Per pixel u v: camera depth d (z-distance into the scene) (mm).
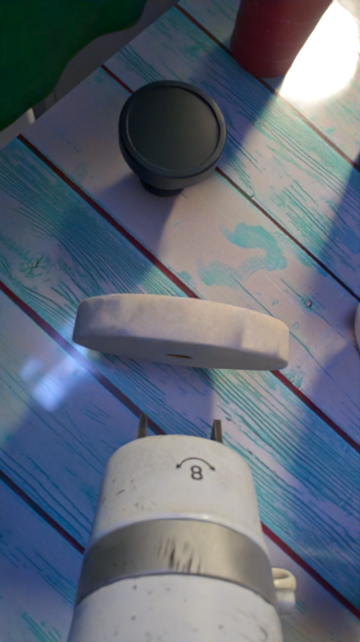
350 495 400
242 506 192
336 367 419
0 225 398
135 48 447
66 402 381
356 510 399
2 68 354
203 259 419
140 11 443
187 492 187
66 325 392
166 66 448
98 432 380
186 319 252
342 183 453
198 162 352
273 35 402
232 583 150
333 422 410
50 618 351
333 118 465
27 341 385
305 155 452
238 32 430
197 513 166
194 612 136
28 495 364
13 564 354
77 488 370
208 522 164
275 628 150
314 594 382
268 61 436
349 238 443
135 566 150
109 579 151
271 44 413
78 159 419
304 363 415
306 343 419
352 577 388
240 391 403
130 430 384
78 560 361
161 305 254
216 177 435
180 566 148
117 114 432
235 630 135
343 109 468
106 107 432
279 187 442
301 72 469
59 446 374
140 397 390
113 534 166
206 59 456
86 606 150
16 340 384
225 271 420
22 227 401
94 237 408
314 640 375
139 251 412
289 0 363
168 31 455
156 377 395
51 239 403
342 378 418
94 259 405
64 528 364
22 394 377
